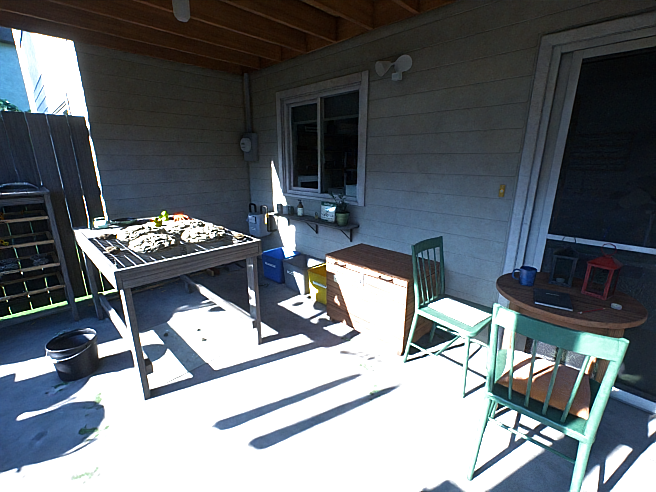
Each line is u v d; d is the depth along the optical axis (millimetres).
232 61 3330
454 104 2182
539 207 1977
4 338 2498
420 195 2504
